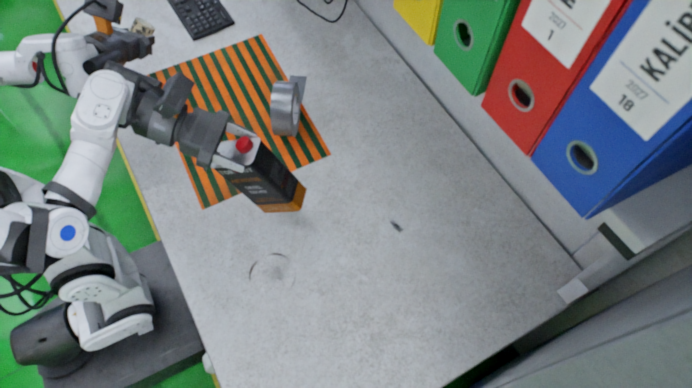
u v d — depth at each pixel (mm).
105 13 1046
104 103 815
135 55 1156
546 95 397
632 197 436
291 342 1007
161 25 1453
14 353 1445
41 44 964
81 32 1443
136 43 1147
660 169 387
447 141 1235
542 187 1071
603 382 388
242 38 1423
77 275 1190
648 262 896
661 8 284
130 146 1250
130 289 1356
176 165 1220
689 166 450
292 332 1017
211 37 1427
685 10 274
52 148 2198
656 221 425
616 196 394
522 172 1112
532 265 1075
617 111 342
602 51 331
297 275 1075
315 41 1411
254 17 1463
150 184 1196
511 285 1054
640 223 424
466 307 1034
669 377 315
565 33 351
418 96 1307
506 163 1154
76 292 1195
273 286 1065
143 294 1472
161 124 853
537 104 412
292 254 1099
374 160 1214
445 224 1126
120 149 2188
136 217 2026
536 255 1085
